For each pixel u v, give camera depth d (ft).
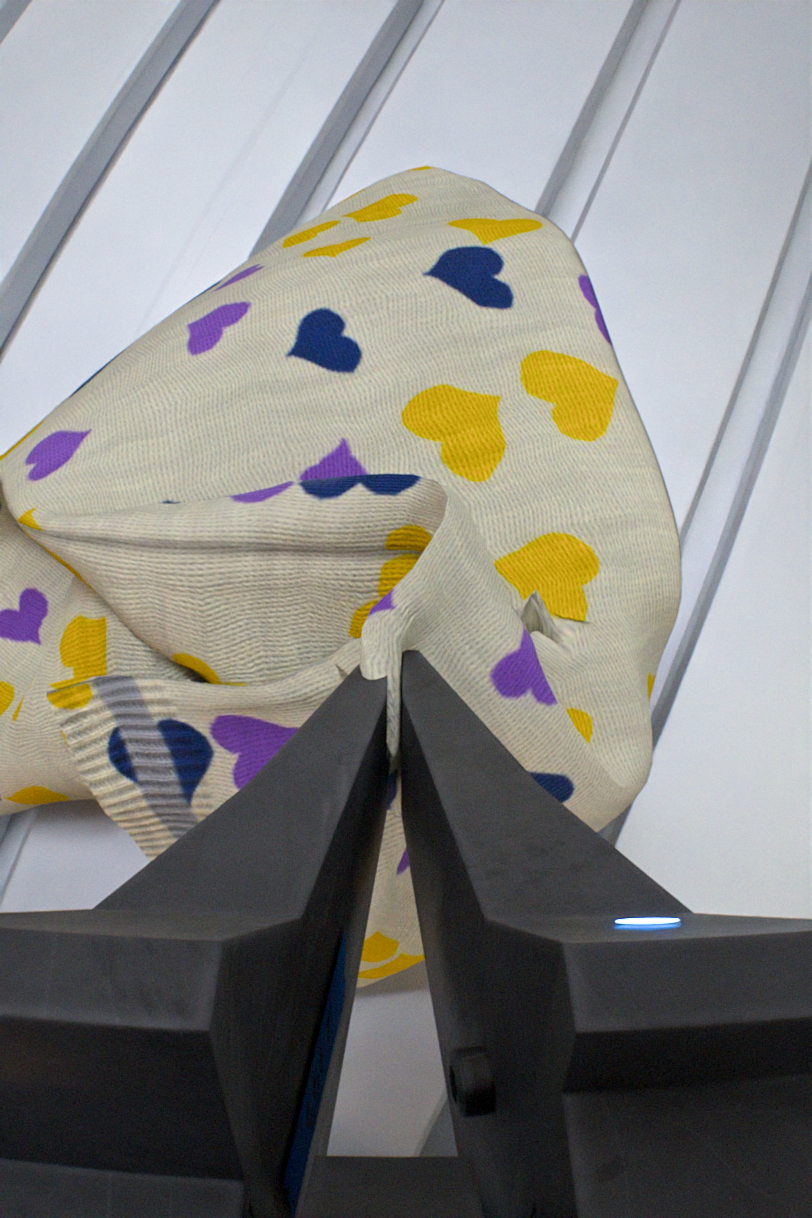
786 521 0.618
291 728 0.417
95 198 0.681
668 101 0.671
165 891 0.243
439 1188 0.169
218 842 0.266
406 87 0.683
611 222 0.657
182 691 0.415
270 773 0.304
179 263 0.668
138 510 0.398
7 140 0.695
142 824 0.458
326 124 0.682
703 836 0.590
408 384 0.459
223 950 0.168
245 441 0.448
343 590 0.411
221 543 0.387
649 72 0.677
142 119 0.693
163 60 0.725
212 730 0.421
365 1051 0.580
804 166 0.658
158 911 0.235
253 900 0.241
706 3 0.686
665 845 0.591
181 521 0.390
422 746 0.323
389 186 0.595
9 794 0.535
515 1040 0.211
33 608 0.626
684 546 0.659
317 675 0.406
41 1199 0.172
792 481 0.622
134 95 0.712
